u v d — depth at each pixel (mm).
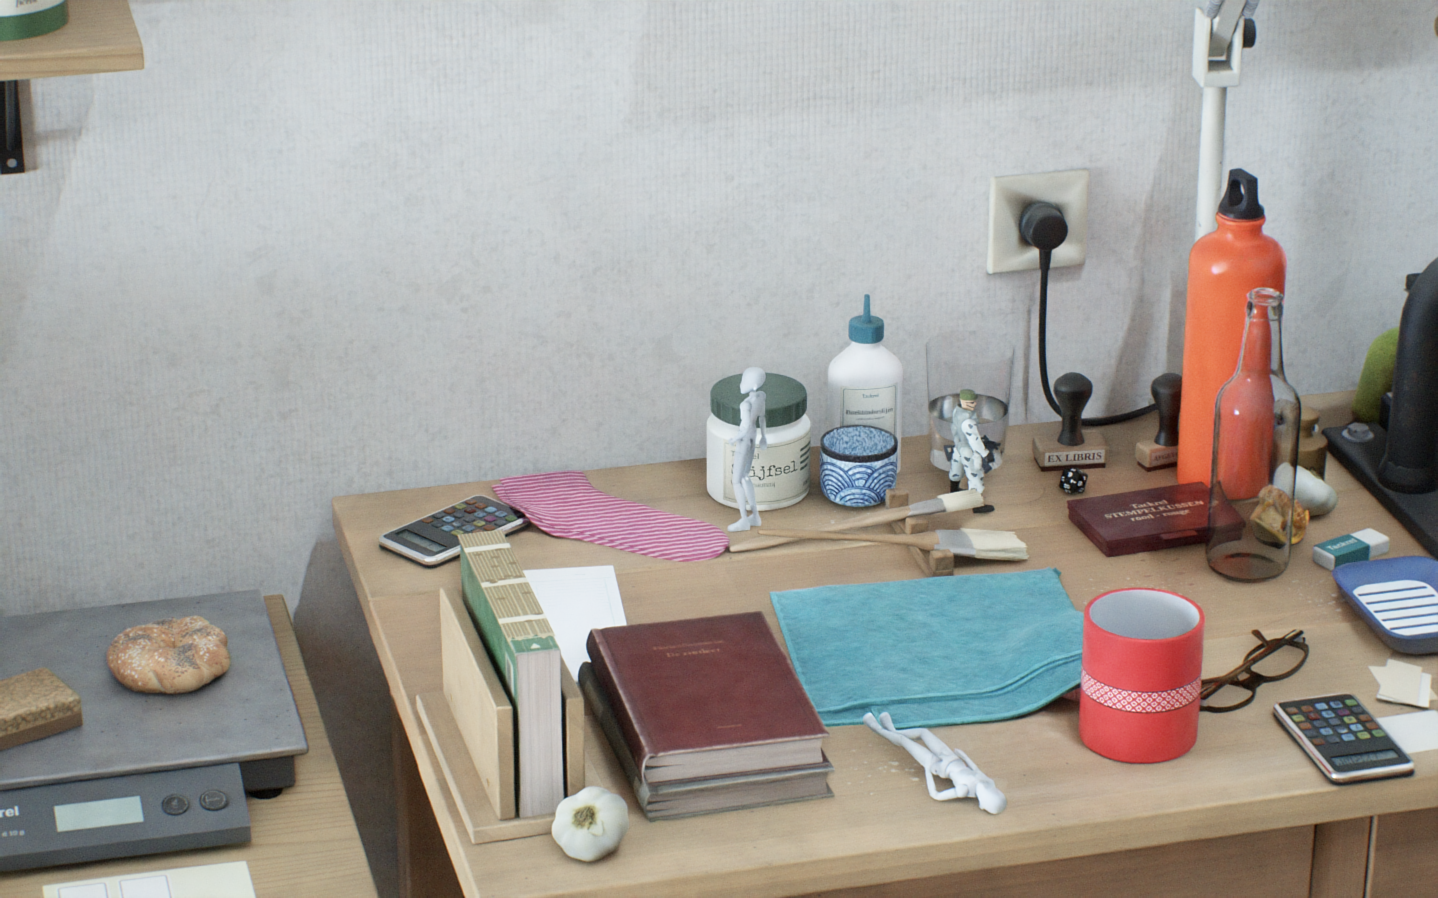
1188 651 2307
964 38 2721
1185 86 2787
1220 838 2337
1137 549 2625
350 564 2640
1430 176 2877
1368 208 2875
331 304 2677
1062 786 2306
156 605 2624
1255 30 2720
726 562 2613
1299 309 2897
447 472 2759
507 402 2748
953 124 2749
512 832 2239
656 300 2745
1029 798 2291
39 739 2433
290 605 2771
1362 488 2738
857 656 2454
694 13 2656
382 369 2709
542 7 2624
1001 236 2789
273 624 2691
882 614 2514
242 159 2612
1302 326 2904
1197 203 2785
